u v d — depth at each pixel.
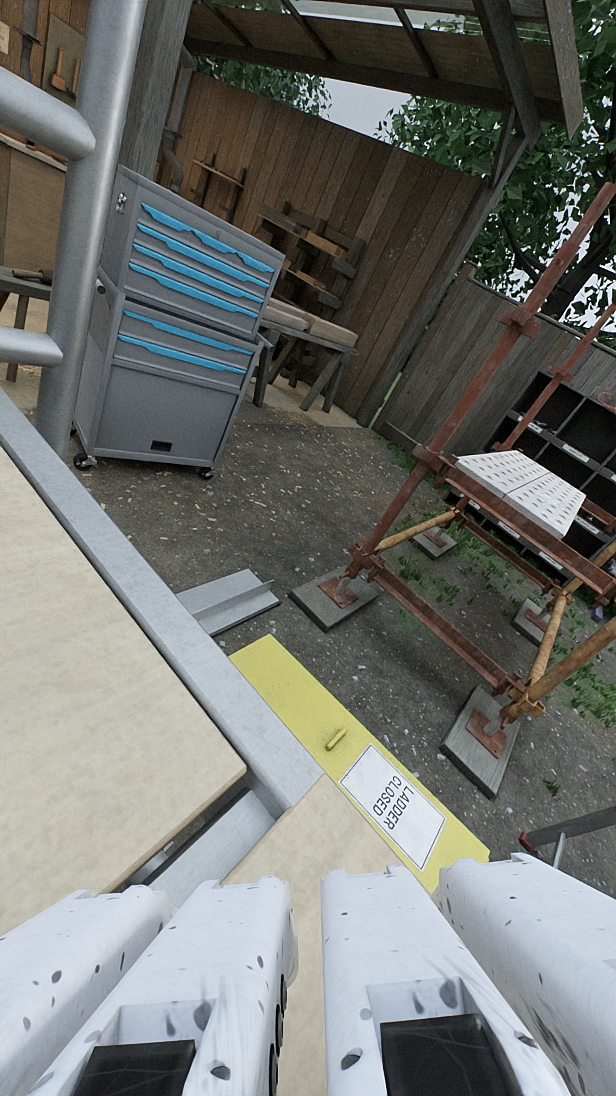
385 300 4.225
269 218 4.398
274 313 3.045
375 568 1.763
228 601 1.518
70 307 0.554
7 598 0.194
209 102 4.977
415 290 4.037
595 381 3.434
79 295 0.551
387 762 1.314
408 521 3.052
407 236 3.981
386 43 3.496
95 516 0.265
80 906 0.057
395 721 1.514
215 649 0.227
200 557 1.730
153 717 0.183
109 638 0.202
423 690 1.711
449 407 4.148
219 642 1.434
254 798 0.189
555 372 2.297
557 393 3.496
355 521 2.655
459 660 1.988
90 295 0.562
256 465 2.639
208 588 1.586
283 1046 0.123
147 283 1.533
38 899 0.124
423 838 1.158
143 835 0.148
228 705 0.204
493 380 3.873
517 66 2.697
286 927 0.058
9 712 0.159
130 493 1.849
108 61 0.427
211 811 0.216
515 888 0.051
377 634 1.862
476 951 0.054
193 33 4.909
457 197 3.672
